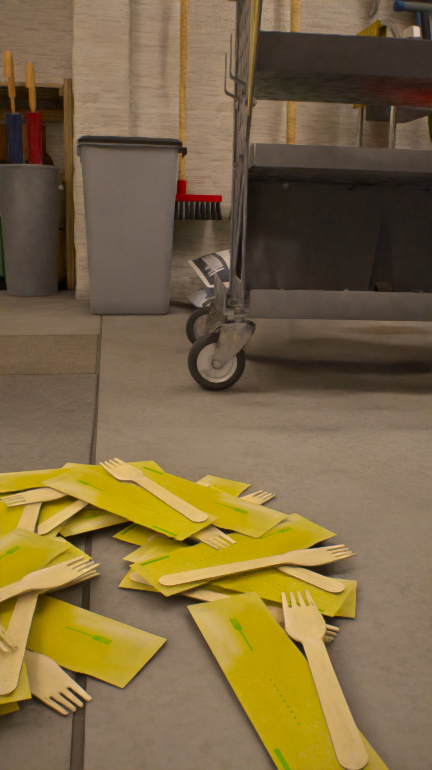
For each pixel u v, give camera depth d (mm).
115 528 595
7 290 2497
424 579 519
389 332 1770
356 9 2366
